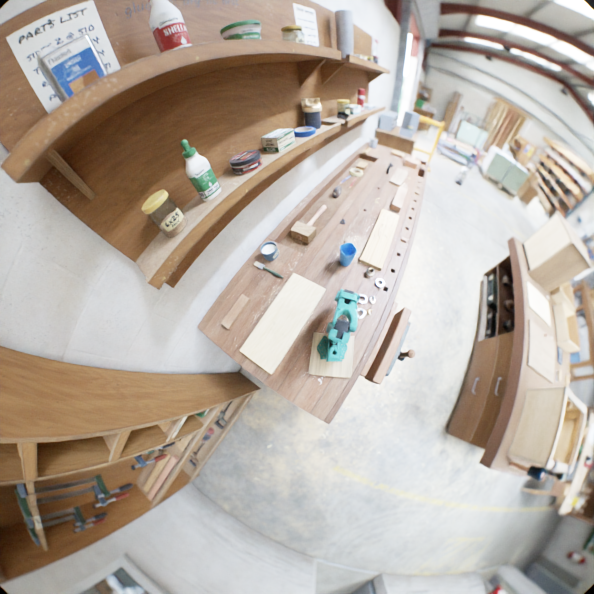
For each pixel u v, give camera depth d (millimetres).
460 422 836
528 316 608
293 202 944
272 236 866
